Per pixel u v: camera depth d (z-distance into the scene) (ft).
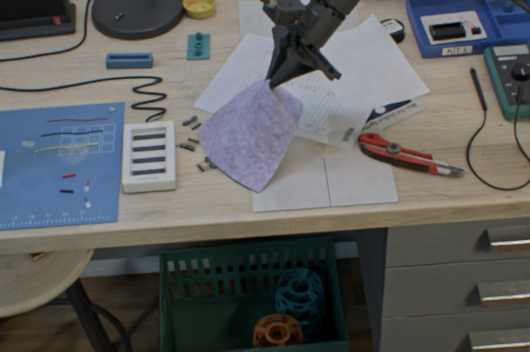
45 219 4.759
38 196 4.872
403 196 4.774
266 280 8.073
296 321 7.132
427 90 5.309
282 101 5.203
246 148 4.873
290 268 7.624
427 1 5.825
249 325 7.693
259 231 4.768
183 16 5.907
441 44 5.590
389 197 4.764
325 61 4.601
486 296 5.267
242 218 4.717
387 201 4.746
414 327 5.582
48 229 4.721
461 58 5.508
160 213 4.763
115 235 4.727
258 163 4.860
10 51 5.735
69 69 5.591
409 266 5.210
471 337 5.619
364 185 4.829
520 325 5.629
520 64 5.217
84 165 5.016
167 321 7.296
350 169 4.912
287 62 4.685
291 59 4.634
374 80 5.382
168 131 5.073
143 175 4.851
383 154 4.908
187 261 7.471
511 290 5.288
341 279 8.046
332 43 5.640
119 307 7.941
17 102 5.404
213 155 4.985
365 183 4.838
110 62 5.537
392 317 5.505
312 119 5.184
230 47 5.671
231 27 5.808
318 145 5.043
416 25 5.590
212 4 5.936
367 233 5.845
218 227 4.730
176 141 5.124
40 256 5.631
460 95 5.285
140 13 5.817
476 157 4.943
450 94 5.294
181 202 4.810
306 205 4.750
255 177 4.847
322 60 4.613
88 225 4.728
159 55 5.647
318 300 7.306
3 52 5.731
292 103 5.194
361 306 7.842
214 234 4.764
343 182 4.850
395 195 4.772
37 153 5.095
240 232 4.765
